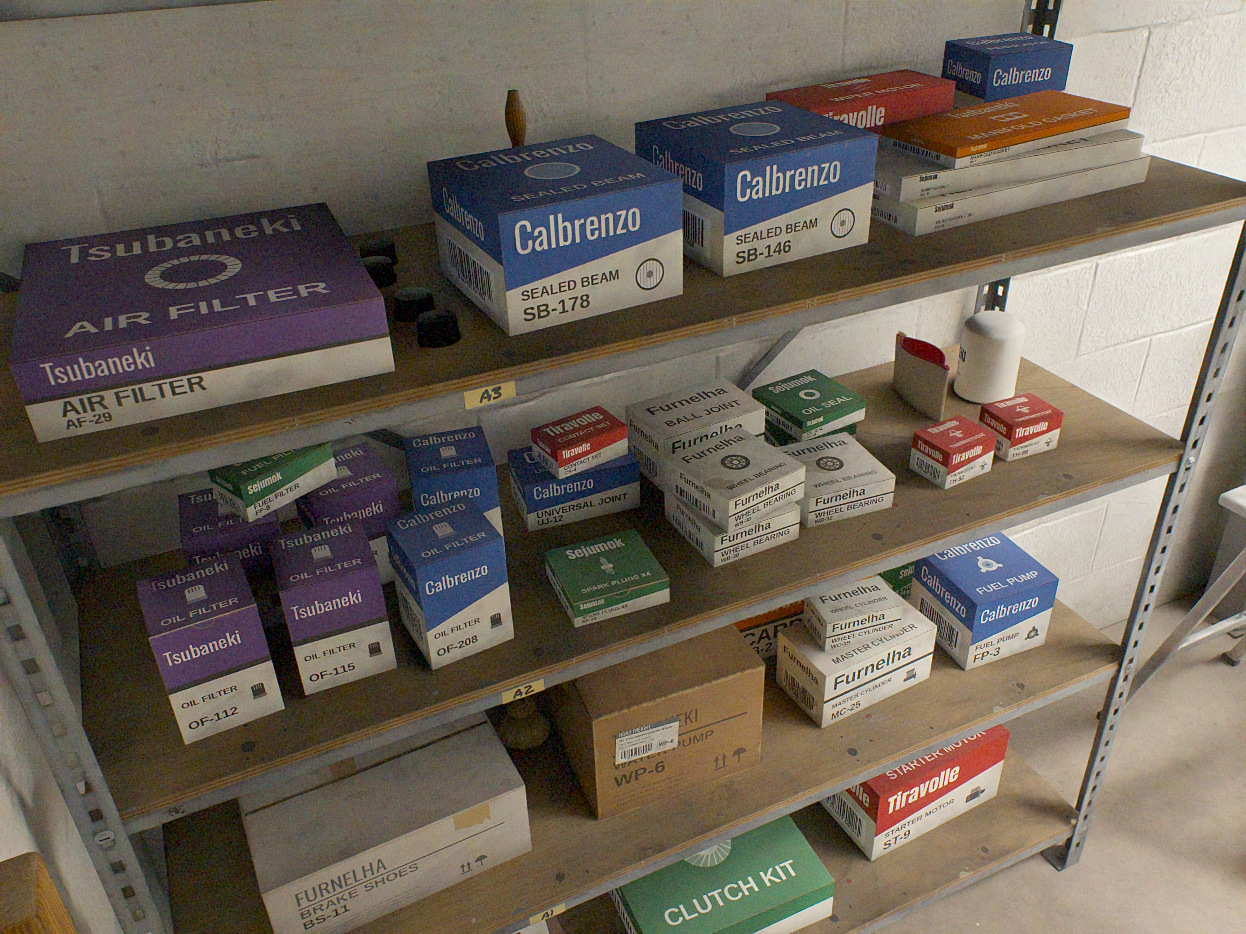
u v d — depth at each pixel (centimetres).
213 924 138.4
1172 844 206.1
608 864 144.0
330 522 124.8
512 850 144.5
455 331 103.5
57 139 115.4
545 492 139.3
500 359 100.4
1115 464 151.7
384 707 114.7
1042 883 199.4
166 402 91.7
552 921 168.3
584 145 116.8
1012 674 172.8
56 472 85.5
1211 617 260.2
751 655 149.0
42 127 114.3
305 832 134.2
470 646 120.6
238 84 120.4
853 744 160.9
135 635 126.2
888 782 183.6
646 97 142.3
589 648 121.7
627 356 103.8
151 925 111.3
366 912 136.7
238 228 111.5
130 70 115.3
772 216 115.3
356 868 132.2
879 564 136.0
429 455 131.0
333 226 111.3
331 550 114.7
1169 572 259.7
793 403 155.3
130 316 92.5
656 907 173.3
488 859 143.1
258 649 110.0
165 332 89.4
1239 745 226.7
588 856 145.2
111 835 103.6
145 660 122.4
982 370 164.6
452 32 127.6
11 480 84.4
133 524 139.5
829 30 149.5
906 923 193.0
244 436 90.9
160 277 100.1
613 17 135.2
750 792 153.7
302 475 123.0
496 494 131.0
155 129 118.9
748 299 110.8
